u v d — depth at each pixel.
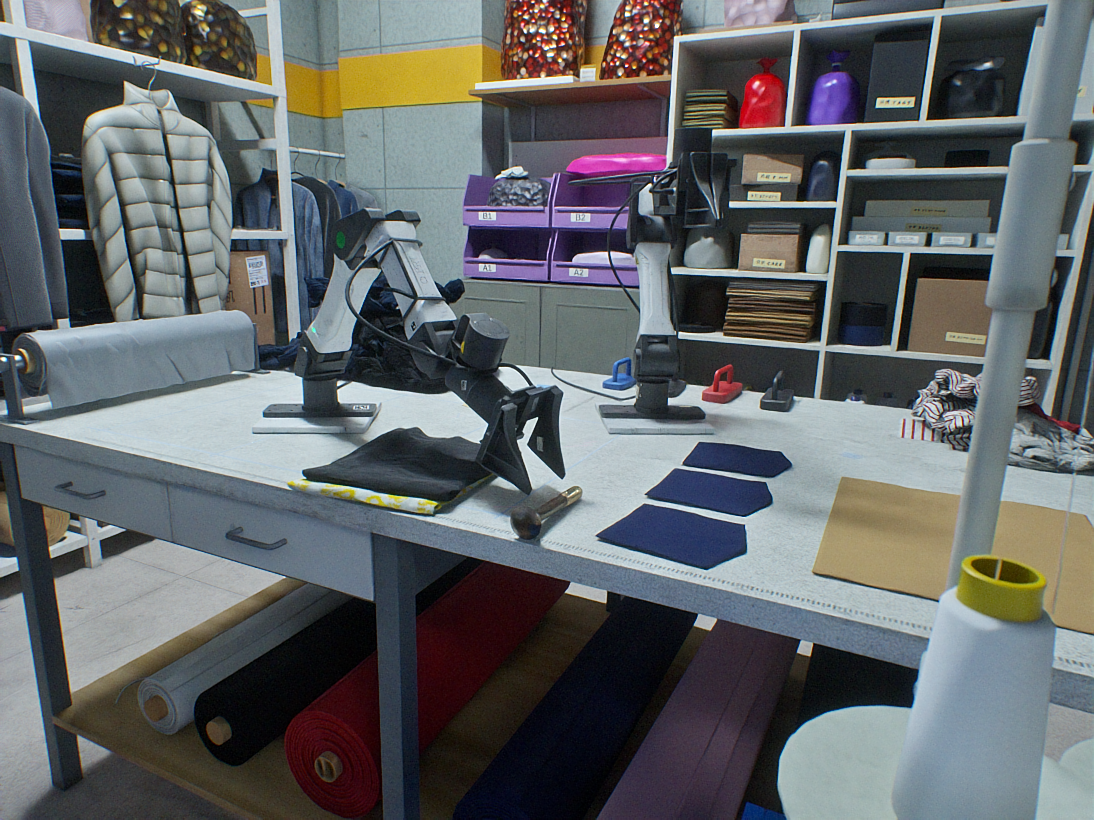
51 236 2.163
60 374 1.347
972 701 0.263
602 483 1.071
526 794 1.095
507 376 1.820
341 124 3.740
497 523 0.919
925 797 0.279
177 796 1.530
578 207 2.808
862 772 0.327
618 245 3.080
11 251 2.076
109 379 1.434
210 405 1.476
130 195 2.339
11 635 2.104
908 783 0.287
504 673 1.659
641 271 1.414
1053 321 2.361
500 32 3.214
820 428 1.396
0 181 2.029
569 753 1.193
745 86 2.563
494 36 3.175
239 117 3.330
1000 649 0.256
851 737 0.343
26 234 2.101
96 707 1.523
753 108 2.538
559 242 2.943
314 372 1.323
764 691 1.387
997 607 0.258
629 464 1.160
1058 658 0.654
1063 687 0.641
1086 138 2.276
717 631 1.551
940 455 1.242
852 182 2.649
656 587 0.798
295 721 1.252
